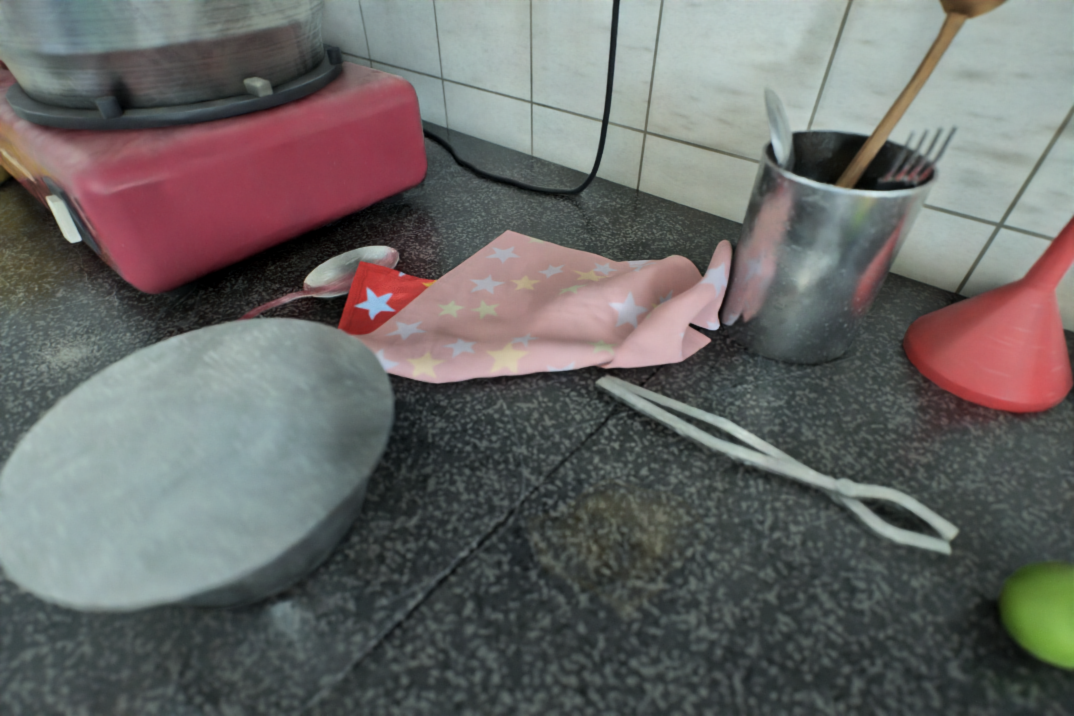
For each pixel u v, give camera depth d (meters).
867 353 0.380
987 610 0.248
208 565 0.198
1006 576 0.260
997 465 0.308
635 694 0.224
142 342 0.398
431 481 0.304
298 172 0.443
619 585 0.259
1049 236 0.377
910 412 0.339
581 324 0.385
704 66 0.469
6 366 0.380
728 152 0.494
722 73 0.463
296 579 0.254
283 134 0.423
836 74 0.409
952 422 0.332
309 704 0.223
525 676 0.230
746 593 0.255
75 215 0.381
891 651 0.236
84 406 0.258
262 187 0.426
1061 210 0.366
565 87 0.572
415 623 0.247
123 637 0.243
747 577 0.261
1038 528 0.279
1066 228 0.305
